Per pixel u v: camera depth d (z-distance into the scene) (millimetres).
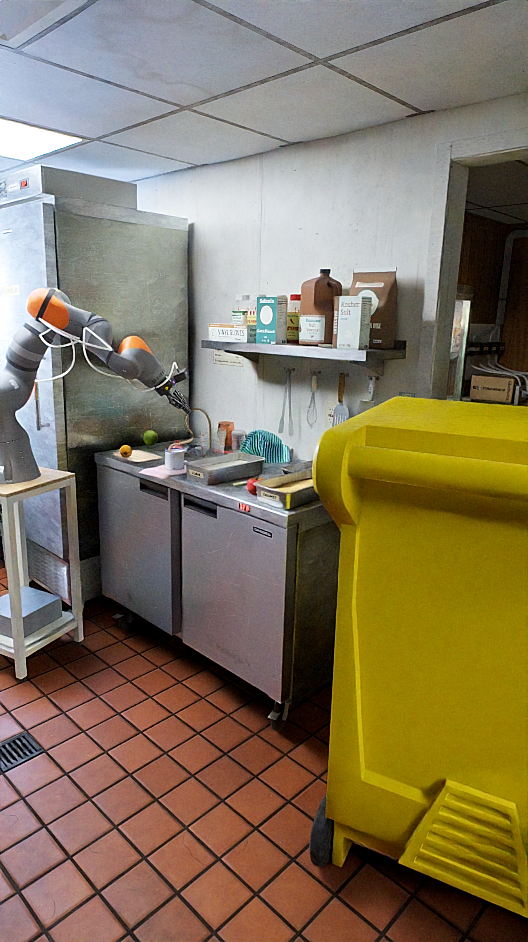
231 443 2956
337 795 1601
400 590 1407
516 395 4030
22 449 2494
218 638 2336
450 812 1454
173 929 1535
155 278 2930
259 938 1518
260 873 1696
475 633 1347
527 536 1248
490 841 1416
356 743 1535
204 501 2261
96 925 1540
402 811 1518
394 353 2254
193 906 1597
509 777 1387
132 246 2807
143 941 1504
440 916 1587
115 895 1621
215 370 3095
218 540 2241
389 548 1395
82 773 2047
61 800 1932
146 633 2955
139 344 2319
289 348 2367
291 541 2008
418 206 2182
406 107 2060
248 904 1606
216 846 1778
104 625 3021
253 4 1401
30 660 2702
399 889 1658
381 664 1474
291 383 2745
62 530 2828
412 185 2186
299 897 1628
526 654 1305
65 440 2753
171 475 2393
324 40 1577
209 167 2895
